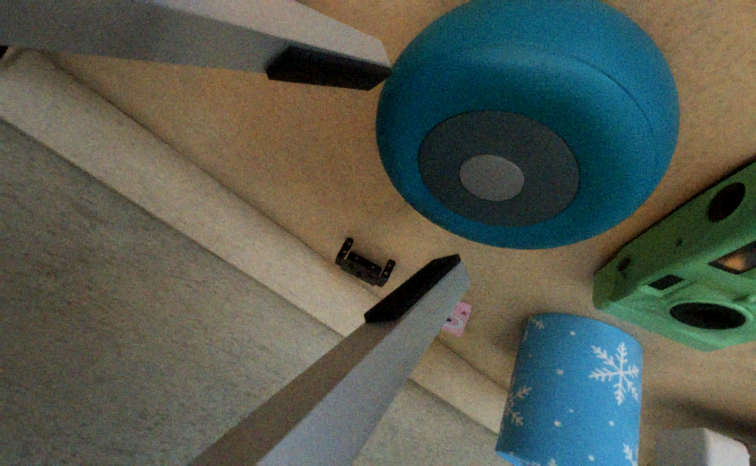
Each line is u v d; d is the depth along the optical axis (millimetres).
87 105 323
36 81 306
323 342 425
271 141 270
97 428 297
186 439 330
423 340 63
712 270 143
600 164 115
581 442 234
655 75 99
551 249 232
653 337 264
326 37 63
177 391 333
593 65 96
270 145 276
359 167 249
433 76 116
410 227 286
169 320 341
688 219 154
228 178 361
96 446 294
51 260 301
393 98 132
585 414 242
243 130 275
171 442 323
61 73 317
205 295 363
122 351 316
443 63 112
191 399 338
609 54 96
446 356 508
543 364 276
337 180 275
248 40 51
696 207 152
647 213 177
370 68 74
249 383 370
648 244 176
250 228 385
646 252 175
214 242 362
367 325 64
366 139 222
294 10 58
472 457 521
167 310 342
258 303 391
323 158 259
